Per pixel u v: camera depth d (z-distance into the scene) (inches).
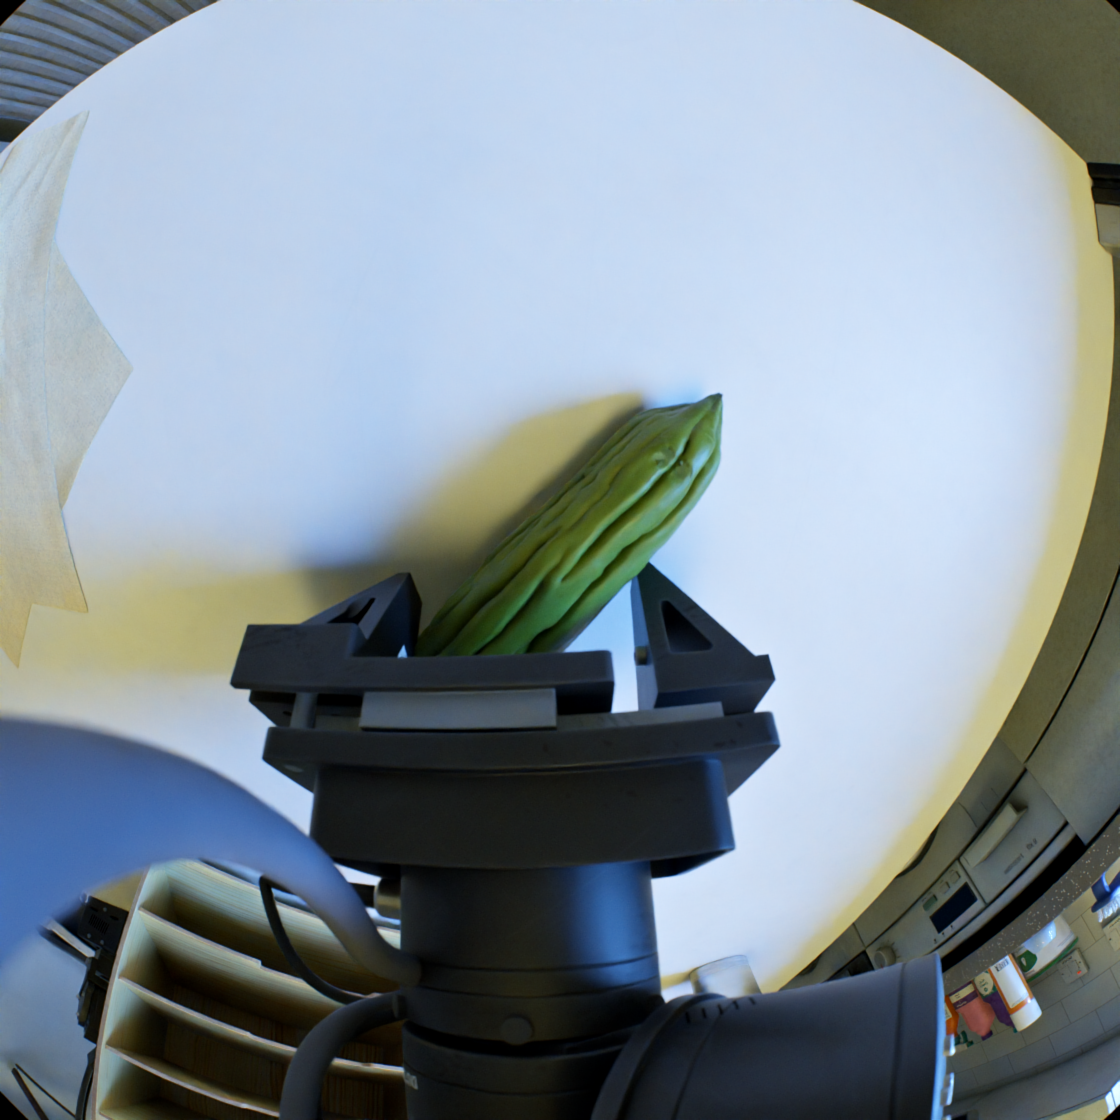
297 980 8.11
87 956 13.69
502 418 5.77
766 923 14.87
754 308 5.46
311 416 5.41
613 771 3.43
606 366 5.63
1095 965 11.34
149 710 7.04
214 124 3.34
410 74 3.63
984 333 5.77
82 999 6.30
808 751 9.49
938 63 3.34
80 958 14.56
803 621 7.76
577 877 3.09
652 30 3.57
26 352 3.81
